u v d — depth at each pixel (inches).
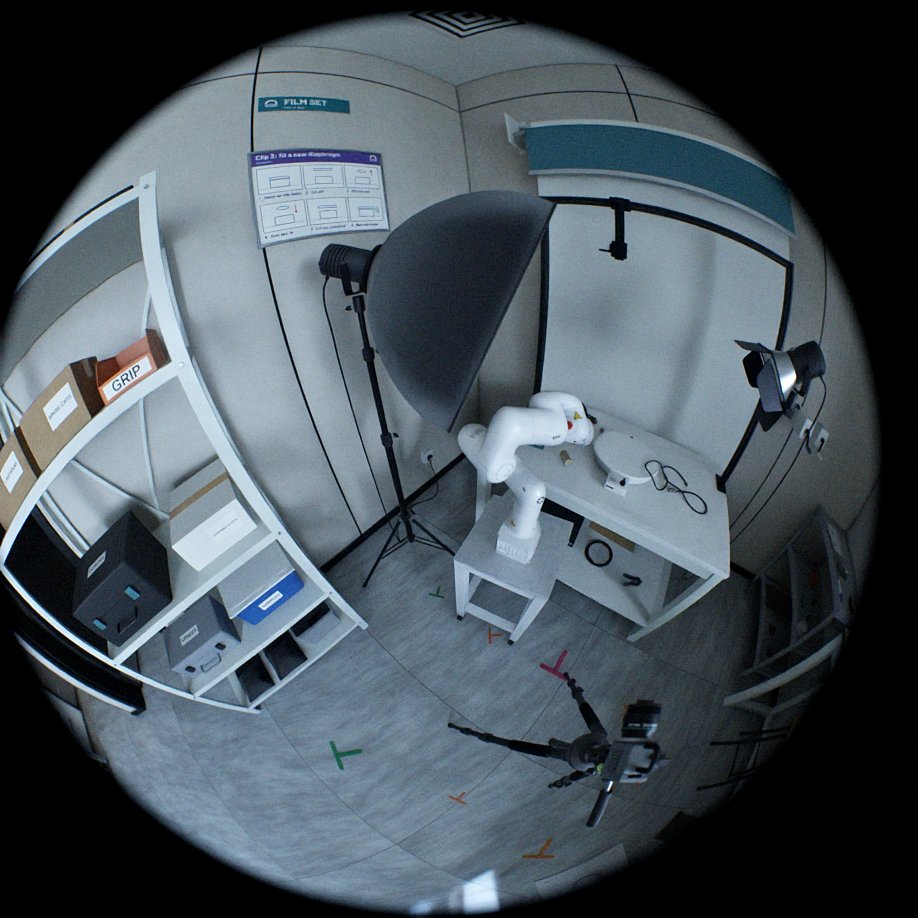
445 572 57.58
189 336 23.01
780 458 23.35
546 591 27.62
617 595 39.25
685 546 23.77
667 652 32.87
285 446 41.19
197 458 29.86
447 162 34.60
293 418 40.46
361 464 56.06
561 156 22.74
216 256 20.50
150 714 19.57
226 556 22.92
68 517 12.42
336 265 23.24
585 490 33.68
